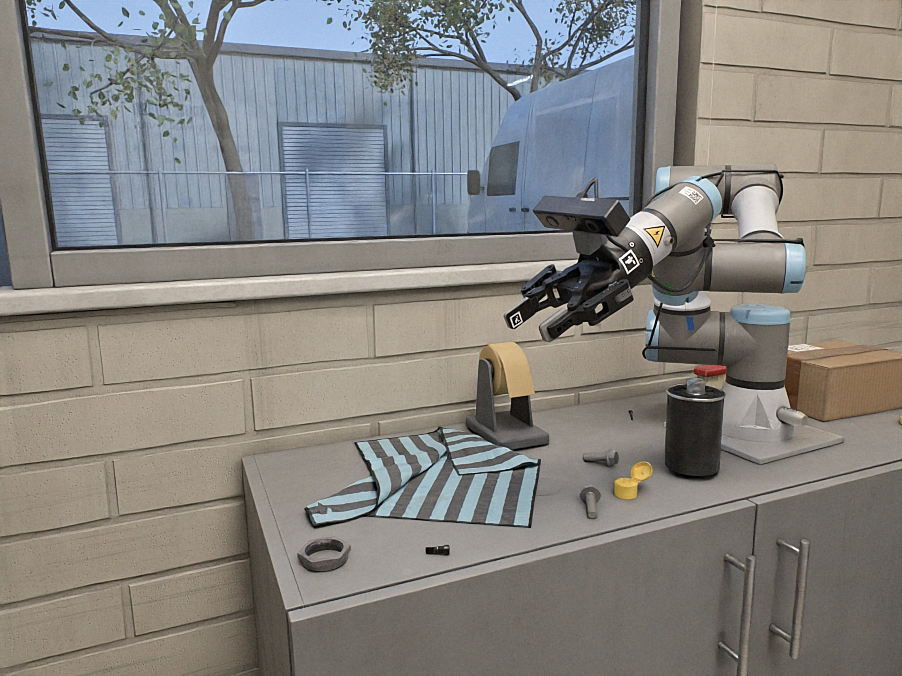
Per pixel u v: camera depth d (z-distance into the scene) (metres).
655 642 0.829
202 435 1.017
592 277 0.738
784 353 1.043
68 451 0.948
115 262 0.950
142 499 0.999
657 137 1.278
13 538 0.942
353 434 1.114
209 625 1.077
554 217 0.750
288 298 1.034
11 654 0.965
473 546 0.759
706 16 1.243
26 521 0.941
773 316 1.022
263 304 1.021
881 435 1.093
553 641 0.762
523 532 0.789
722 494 0.883
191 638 1.067
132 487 0.990
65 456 0.947
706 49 1.257
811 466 0.971
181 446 1.010
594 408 1.260
